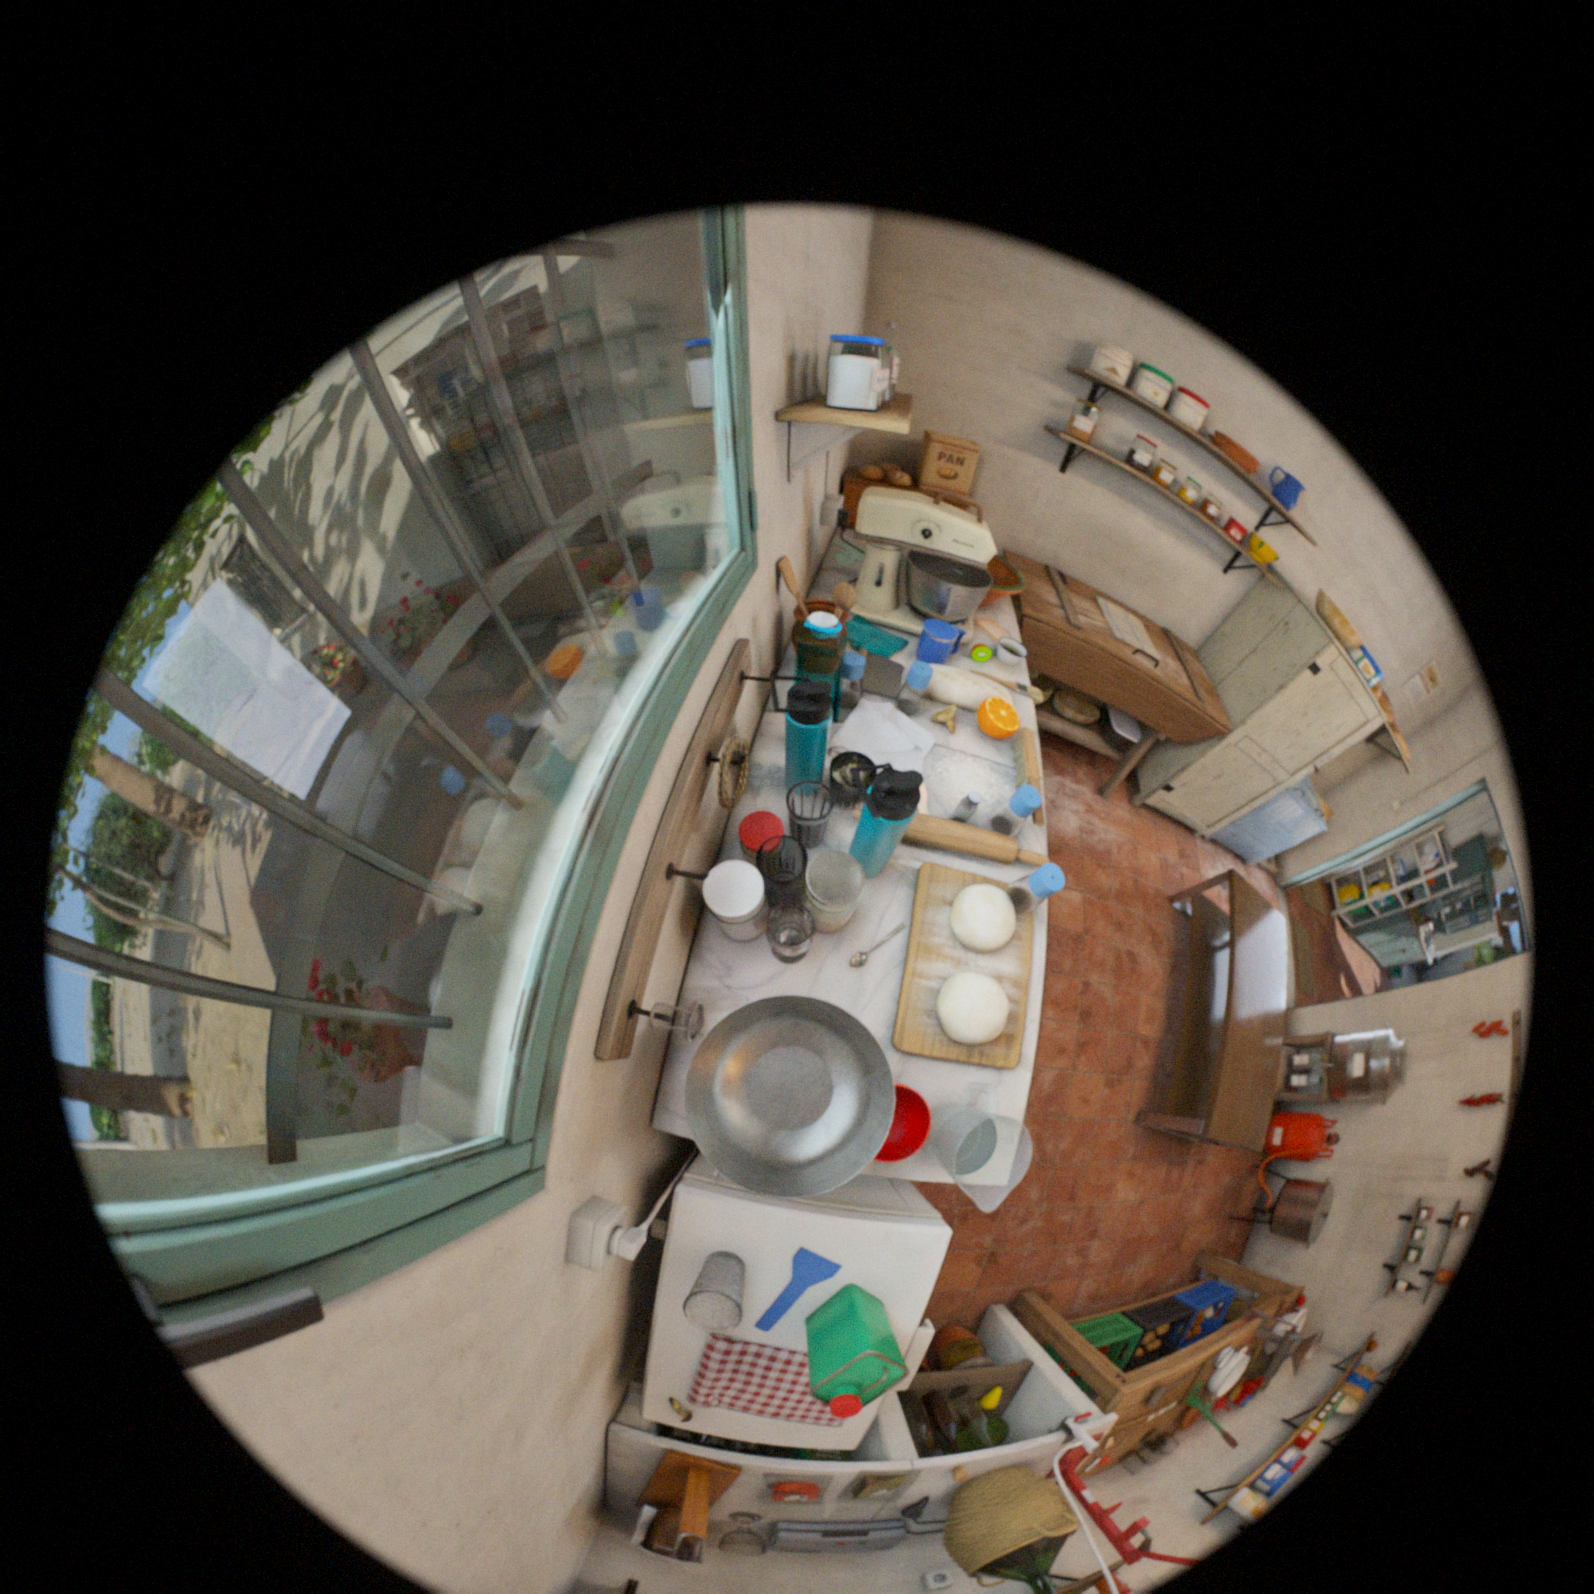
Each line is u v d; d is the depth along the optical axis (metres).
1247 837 1.455
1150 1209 1.273
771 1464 0.421
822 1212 0.598
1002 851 0.697
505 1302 0.227
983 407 0.491
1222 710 0.933
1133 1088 1.414
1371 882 1.206
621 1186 0.534
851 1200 0.672
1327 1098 0.850
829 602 0.694
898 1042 0.653
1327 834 1.138
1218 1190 1.255
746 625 0.552
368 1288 0.097
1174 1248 1.201
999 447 0.641
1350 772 0.824
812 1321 0.510
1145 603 1.006
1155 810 1.730
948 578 0.814
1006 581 0.878
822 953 0.704
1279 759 0.881
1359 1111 0.663
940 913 0.700
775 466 0.377
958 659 0.873
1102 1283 1.196
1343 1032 0.940
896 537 0.637
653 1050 0.609
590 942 0.362
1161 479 0.392
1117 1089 1.416
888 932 0.713
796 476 0.480
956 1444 0.624
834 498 0.750
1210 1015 1.320
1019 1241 1.283
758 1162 0.423
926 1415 0.748
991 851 0.701
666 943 0.581
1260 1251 0.985
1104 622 0.983
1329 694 0.444
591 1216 0.379
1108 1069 1.437
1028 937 0.693
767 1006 0.434
